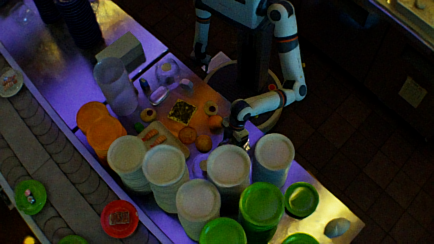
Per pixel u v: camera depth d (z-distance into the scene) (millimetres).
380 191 2687
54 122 1817
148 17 3329
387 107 2930
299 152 2823
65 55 2143
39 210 1615
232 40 3203
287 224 1751
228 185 1436
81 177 1699
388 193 2677
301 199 1771
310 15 2756
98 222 1617
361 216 2627
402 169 2738
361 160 2779
